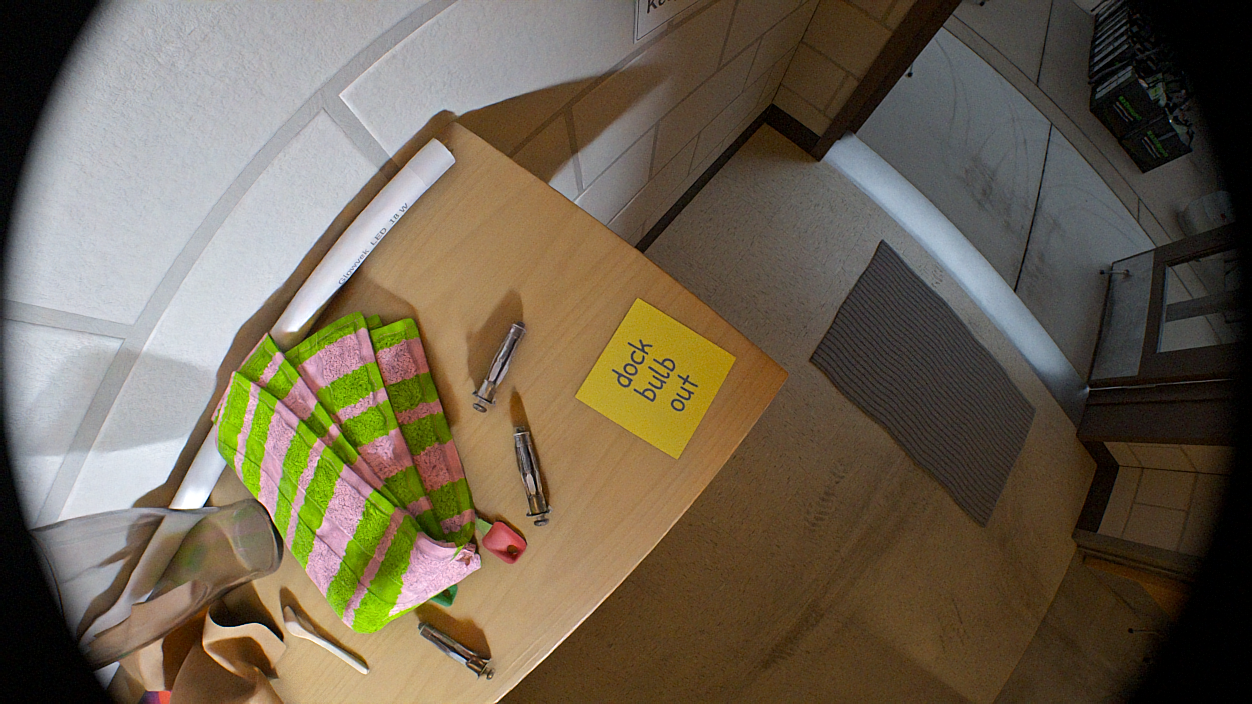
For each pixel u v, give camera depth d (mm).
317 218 236
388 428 218
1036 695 906
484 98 298
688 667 997
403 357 240
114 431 153
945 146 1371
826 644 1004
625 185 738
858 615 1022
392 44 191
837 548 1070
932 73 1469
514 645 213
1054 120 1479
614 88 450
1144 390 901
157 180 120
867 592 1038
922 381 1163
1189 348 763
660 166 819
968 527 1071
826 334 1191
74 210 91
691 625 1027
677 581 1055
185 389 197
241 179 165
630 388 245
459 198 269
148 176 115
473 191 270
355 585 184
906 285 1226
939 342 1190
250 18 113
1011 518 1071
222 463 216
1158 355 872
